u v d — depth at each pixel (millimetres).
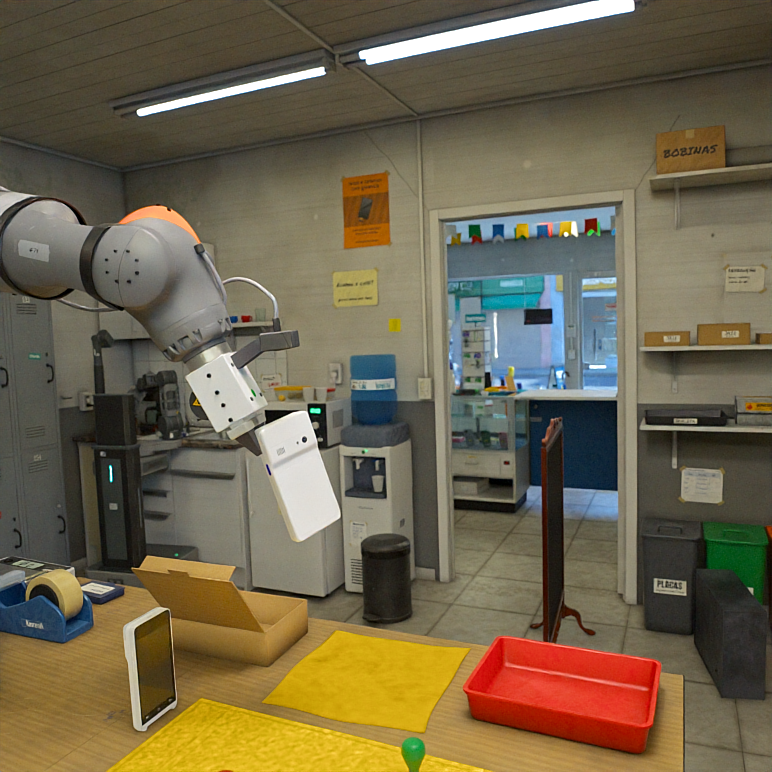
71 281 800
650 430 3392
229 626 1177
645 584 3165
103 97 3259
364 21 2572
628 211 3336
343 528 3761
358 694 1064
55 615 1271
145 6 2375
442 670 1130
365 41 2720
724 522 3284
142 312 828
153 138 3978
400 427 3757
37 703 1058
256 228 4250
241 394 849
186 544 4002
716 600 2640
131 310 835
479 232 6688
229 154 4288
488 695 958
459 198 3697
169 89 3144
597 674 1071
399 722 981
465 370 7377
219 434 4291
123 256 776
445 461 3850
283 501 890
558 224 7959
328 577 3700
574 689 1049
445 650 1202
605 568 4027
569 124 3426
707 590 2795
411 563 3901
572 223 6657
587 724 901
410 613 3447
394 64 3008
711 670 2728
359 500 3702
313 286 4117
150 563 1146
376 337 3973
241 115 3632
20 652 1238
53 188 4132
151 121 3662
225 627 1190
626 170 3334
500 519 5161
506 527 4947
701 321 3253
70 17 2424
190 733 963
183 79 3082
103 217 4505
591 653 1077
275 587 3770
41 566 1602
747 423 3010
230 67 2968
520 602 3578
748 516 3237
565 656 1095
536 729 938
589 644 3066
